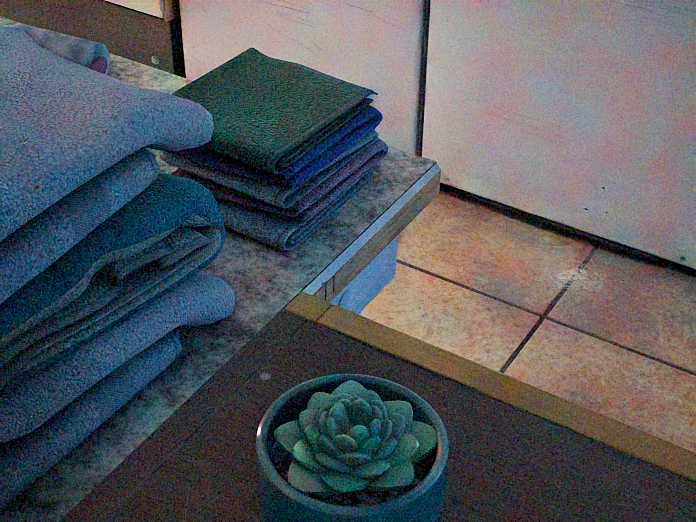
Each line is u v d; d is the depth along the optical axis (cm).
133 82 124.0
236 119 99.8
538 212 250.2
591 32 221.1
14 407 75.6
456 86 244.5
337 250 101.0
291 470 48.4
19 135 71.7
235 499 55.5
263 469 48.4
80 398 81.5
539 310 231.9
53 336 75.7
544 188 246.0
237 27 268.9
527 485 56.4
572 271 242.0
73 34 299.4
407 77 250.1
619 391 213.9
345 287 110.0
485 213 258.2
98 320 79.6
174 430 59.0
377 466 47.9
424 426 50.5
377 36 248.7
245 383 61.8
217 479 56.5
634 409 210.3
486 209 259.4
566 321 229.4
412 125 256.4
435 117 251.7
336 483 47.4
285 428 50.0
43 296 73.8
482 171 252.5
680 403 211.7
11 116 75.6
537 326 228.4
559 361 220.2
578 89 229.1
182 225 86.2
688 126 220.6
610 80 224.4
